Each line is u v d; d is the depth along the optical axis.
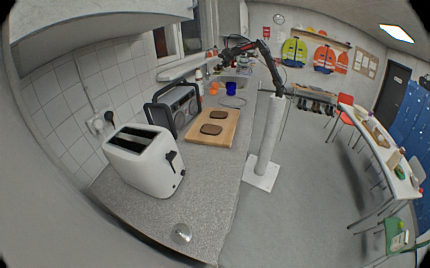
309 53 2.369
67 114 0.311
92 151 0.450
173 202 0.405
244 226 1.077
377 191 0.907
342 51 1.864
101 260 0.058
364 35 1.188
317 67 2.446
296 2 1.469
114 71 0.475
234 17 1.371
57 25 0.065
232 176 0.473
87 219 0.136
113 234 0.176
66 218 0.072
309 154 1.663
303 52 2.338
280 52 2.671
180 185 0.455
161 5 0.265
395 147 0.596
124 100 0.582
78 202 0.182
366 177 1.144
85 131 0.405
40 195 0.051
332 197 1.111
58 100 0.260
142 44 0.570
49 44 0.095
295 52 2.426
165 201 0.407
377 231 0.502
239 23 1.416
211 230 0.333
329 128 2.103
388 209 0.619
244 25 1.734
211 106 0.896
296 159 1.624
